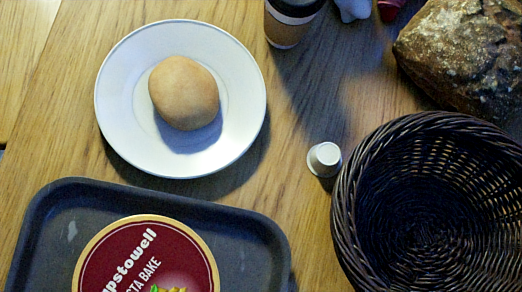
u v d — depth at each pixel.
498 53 0.760
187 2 0.852
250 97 0.803
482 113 0.779
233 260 0.755
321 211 0.782
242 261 0.755
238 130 0.791
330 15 0.858
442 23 0.781
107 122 0.780
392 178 0.799
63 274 0.740
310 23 0.779
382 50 0.848
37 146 0.784
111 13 0.841
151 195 0.753
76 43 0.826
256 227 0.758
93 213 0.762
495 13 0.780
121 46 0.808
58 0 1.169
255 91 0.803
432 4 0.808
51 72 0.813
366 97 0.828
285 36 0.796
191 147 0.788
